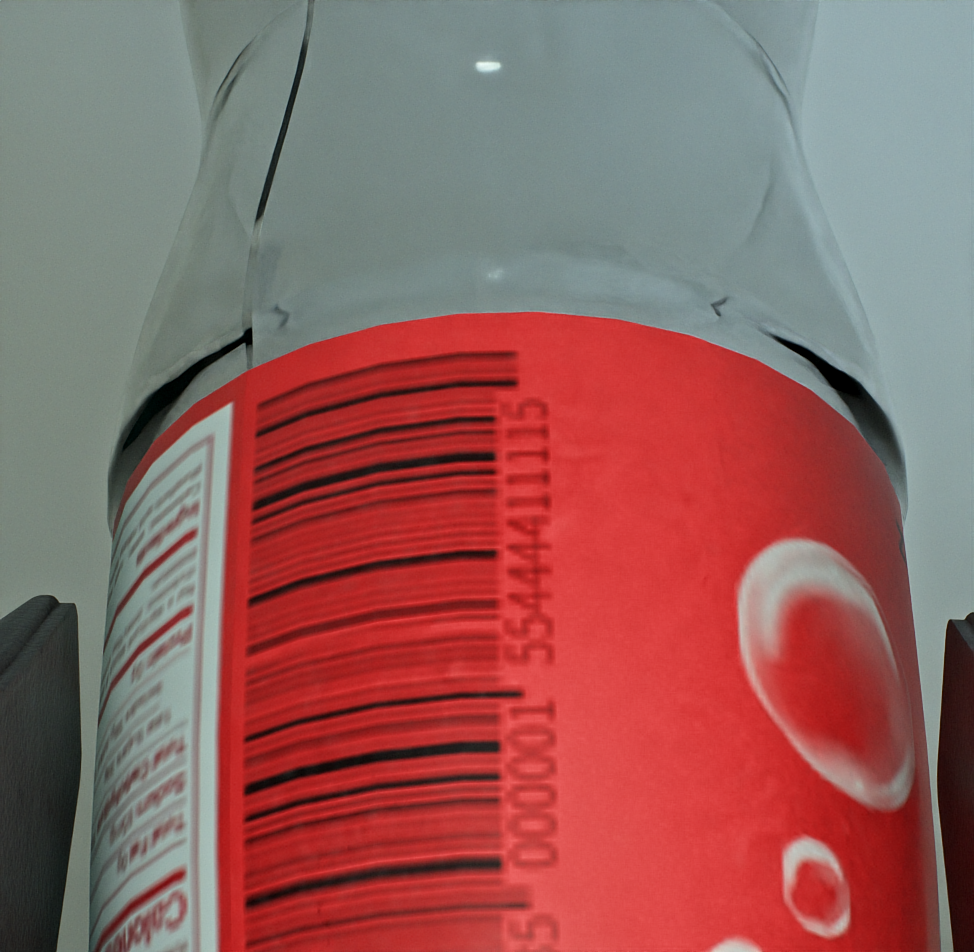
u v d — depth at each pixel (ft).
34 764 0.412
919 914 0.431
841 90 1.268
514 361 0.447
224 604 0.437
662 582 0.422
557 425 0.438
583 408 0.442
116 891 0.431
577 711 0.402
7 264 1.363
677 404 0.449
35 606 0.437
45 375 1.418
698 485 0.438
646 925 0.383
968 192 1.309
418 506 0.429
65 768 0.441
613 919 0.382
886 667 0.454
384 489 0.432
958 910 0.432
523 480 0.430
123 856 0.432
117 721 0.456
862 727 0.434
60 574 1.530
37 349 1.405
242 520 0.445
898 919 0.420
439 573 0.419
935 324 1.371
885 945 0.413
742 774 0.406
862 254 1.340
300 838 0.397
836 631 0.441
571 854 0.387
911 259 1.341
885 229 1.328
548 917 0.380
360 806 0.396
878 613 0.460
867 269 1.347
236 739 0.416
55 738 0.431
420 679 0.406
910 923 0.425
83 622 1.559
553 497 0.428
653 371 0.452
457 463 0.433
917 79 1.262
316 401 0.452
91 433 1.448
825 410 0.478
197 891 0.406
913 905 0.429
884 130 1.284
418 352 0.451
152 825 0.425
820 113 1.278
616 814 0.392
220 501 0.454
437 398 0.443
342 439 0.444
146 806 0.429
